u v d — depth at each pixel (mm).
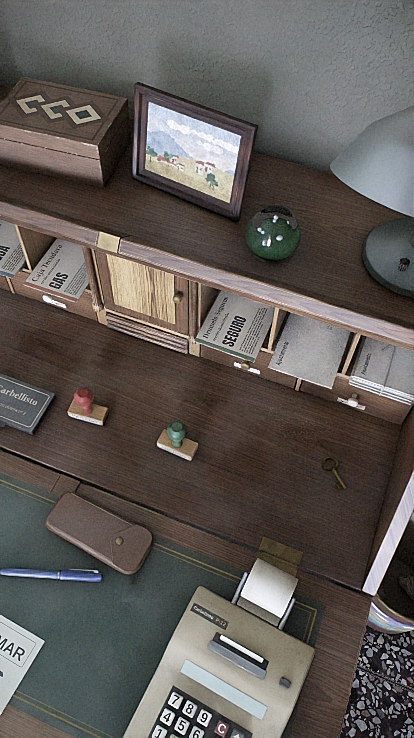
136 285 942
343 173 479
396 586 1576
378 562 816
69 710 754
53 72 930
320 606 825
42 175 854
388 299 742
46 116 814
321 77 776
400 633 1518
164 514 903
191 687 737
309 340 949
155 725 720
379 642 1506
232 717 721
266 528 883
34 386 989
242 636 751
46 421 971
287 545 870
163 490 912
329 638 804
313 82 785
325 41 739
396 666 1477
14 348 1047
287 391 1009
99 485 914
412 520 1441
